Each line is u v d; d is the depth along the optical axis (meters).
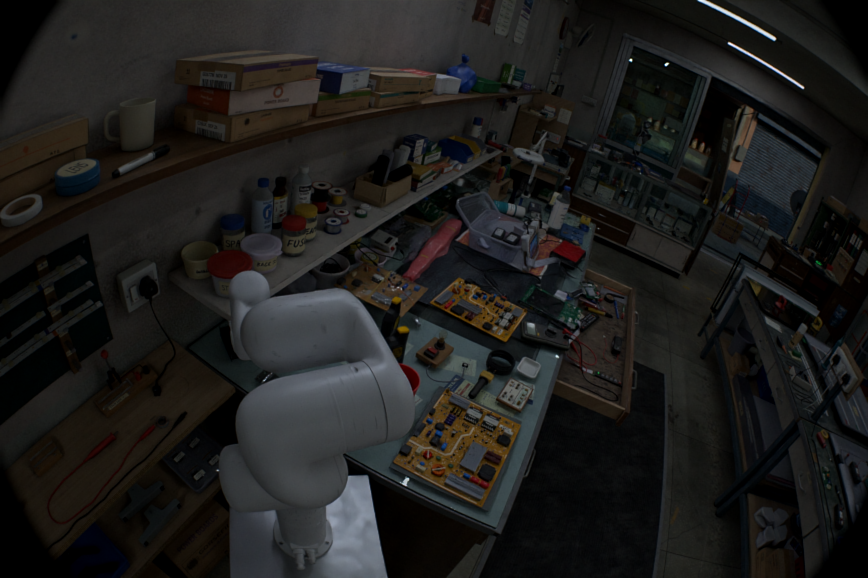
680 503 1.843
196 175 0.883
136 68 0.585
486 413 1.131
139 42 0.558
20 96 0.364
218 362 1.064
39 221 0.369
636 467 2.035
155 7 0.544
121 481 0.620
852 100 2.422
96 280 0.690
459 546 0.976
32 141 0.380
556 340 1.444
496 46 2.432
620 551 1.575
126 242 0.750
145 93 0.638
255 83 0.662
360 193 1.452
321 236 1.215
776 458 1.487
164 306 0.935
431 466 0.951
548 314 1.583
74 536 0.468
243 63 0.616
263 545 0.695
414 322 1.422
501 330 1.461
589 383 1.465
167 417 0.795
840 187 3.987
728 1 1.874
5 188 0.360
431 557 1.068
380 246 1.657
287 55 0.787
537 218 2.392
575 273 1.994
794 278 3.627
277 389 0.352
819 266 3.488
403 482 0.917
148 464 0.684
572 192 4.416
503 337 1.423
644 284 3.976
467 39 1.987
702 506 1.829
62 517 0.480
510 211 2.323
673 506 1.824
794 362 1.827
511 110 3.470
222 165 0.953
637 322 1.870
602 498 1.836
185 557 0.973
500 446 1.041
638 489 1.906
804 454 1.276
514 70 2.733
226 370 1.051
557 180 3.563
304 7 0.926
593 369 1.537
